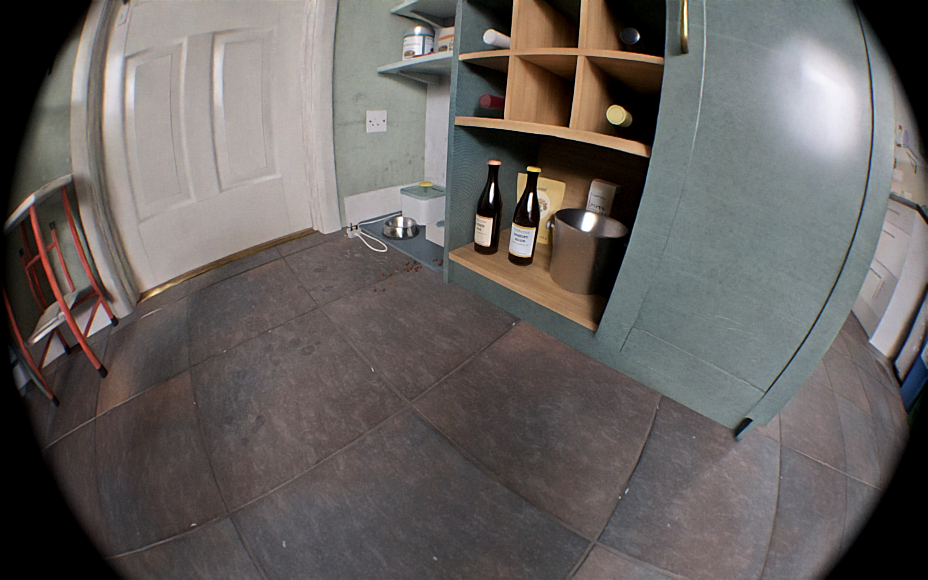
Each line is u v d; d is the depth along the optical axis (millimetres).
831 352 451
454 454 359
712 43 190
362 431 373
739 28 150
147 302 508
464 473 333
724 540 169
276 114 728
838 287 154
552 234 769
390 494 294
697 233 308
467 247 729
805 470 188
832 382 342
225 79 532
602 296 570
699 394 391
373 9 705
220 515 186
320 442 342
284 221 917
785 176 192
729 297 295
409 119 1064
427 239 978
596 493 299
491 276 631
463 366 513
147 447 202
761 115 188
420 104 1067
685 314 351
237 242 795
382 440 366
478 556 228
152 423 245
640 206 350
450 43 749
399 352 528
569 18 453
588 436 386
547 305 554
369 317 608
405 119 1050
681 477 294
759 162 214
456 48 466
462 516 277
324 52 671
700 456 318
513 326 621
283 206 892
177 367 373
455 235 695
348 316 604
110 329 362
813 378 388
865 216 98
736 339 297
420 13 773
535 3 373
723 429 352
